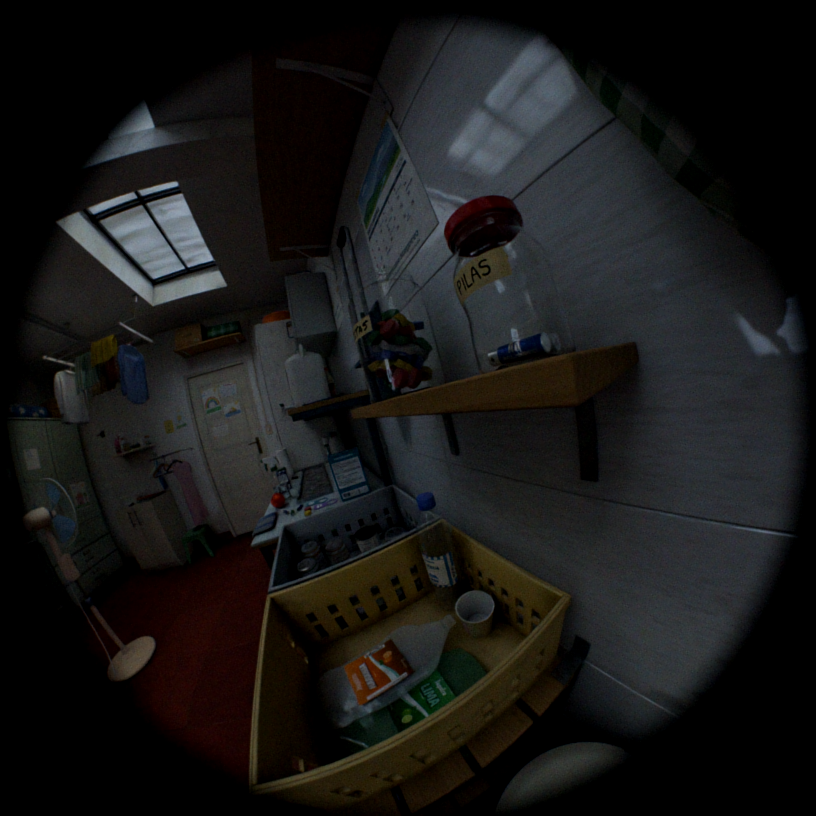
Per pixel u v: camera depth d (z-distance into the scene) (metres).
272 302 2.246
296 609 0.318
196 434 1.883
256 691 0.126
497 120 0.127
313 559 0.506
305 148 0.376
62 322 0.607
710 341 0.075
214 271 1.529
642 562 0.140
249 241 1.233
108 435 1.320
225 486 2.020
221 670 0.522
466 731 0.126
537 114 0.095
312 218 0.684
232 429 2.096
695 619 0.075
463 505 0.453
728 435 0.073
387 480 0.836
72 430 0.967
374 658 0.266
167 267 1.205
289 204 0.571
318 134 0.344
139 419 1.540
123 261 0.777
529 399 0.075
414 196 0.297
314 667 0.277
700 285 0.070
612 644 0.158
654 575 0.126
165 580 1.156
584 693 0.184
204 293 1.527
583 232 0.131
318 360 0.973
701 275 0.067
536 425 0.250
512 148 0.137
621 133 0.058
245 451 2.156
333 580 0.356
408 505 0.652
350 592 0.368
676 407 0.109
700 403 0.091
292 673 0.207
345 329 0.954
